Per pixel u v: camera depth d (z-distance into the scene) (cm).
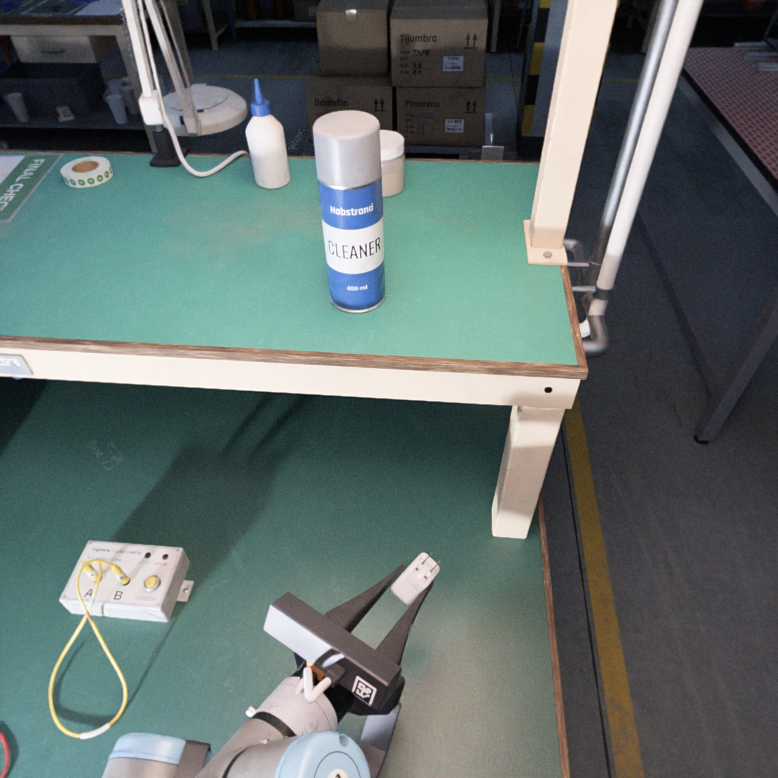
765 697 139.0
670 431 195.3
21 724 70.7
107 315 68.7
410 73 292.1
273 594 81.2
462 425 101.5
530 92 310.5
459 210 83.3
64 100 343.0
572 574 161.4
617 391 208.4
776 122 173.7
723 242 271.7
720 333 228.3
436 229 80.0
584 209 295.0
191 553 85.8
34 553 86.4
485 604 79.5
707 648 147.0
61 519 90.4
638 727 135.3
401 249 76.8
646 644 148.1
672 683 141.6
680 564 162.7
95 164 93.6
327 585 81.9
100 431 102.5
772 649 146.5
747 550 165.1
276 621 51.1
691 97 202.5
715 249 267.9
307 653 49.9
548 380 62.2
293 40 496.9
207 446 99.6
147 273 74.4
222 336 65.6
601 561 163.8
